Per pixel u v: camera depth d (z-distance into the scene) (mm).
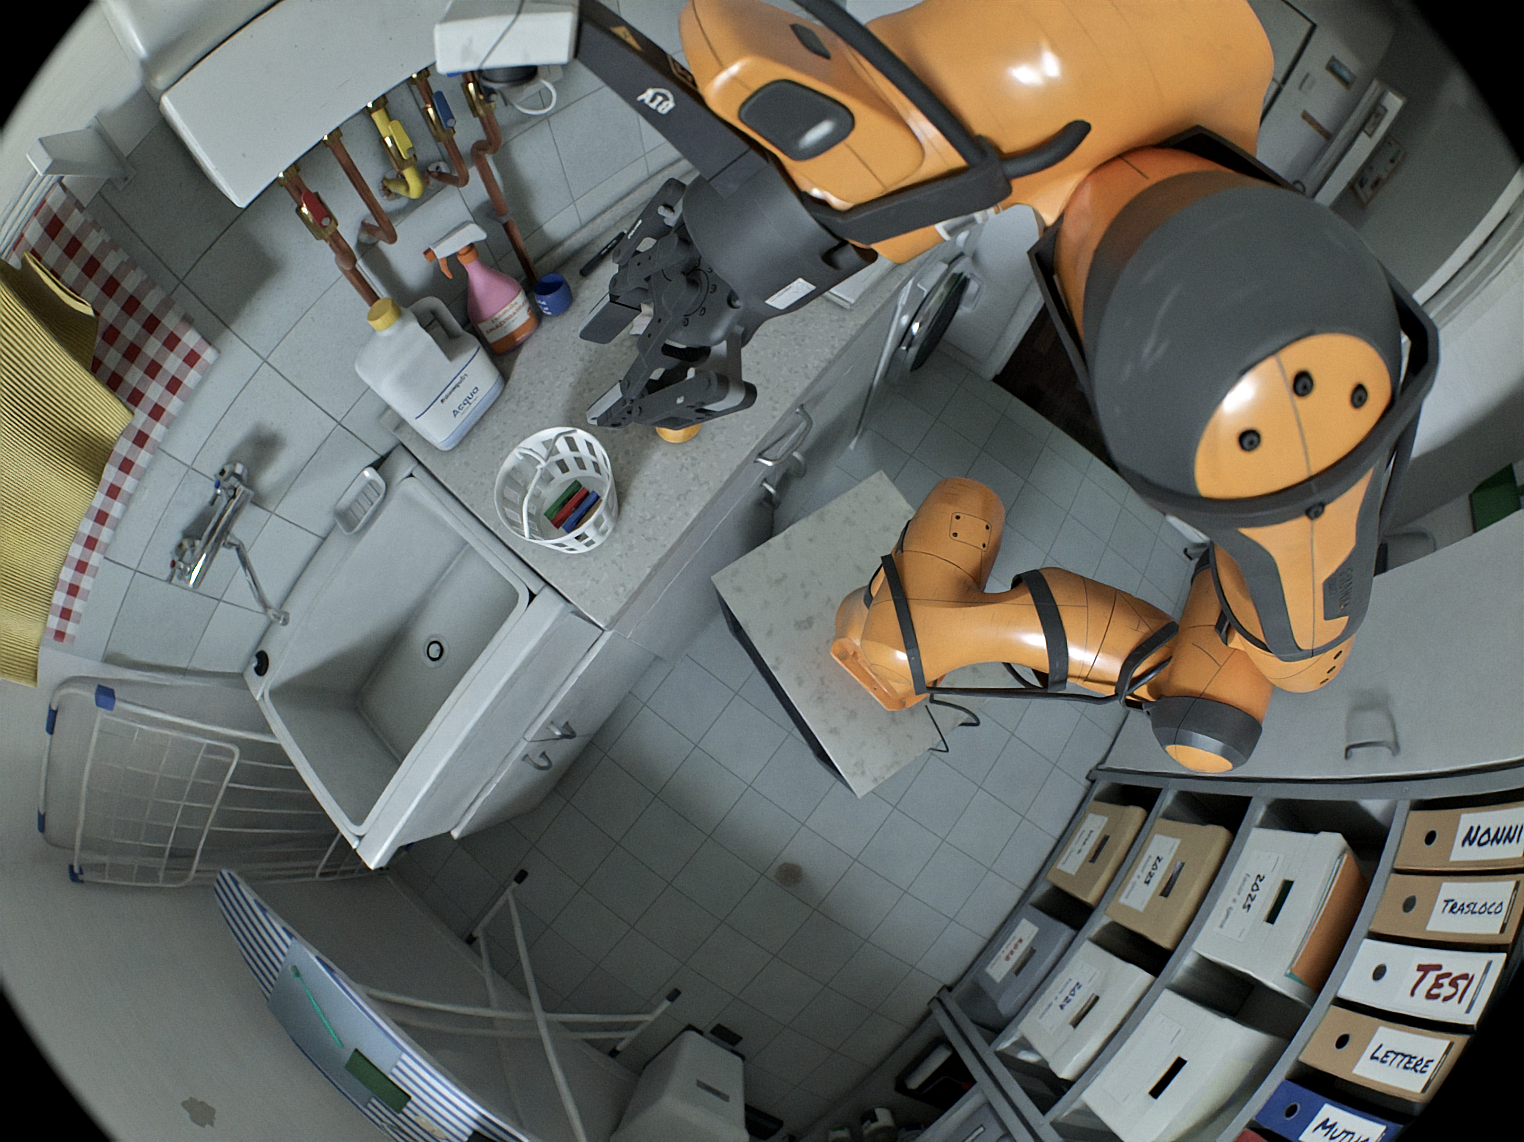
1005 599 483
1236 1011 542
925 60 102
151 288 245
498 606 1029
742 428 788
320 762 706
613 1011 1249
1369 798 412
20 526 126
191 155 215
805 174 132
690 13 100
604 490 761
